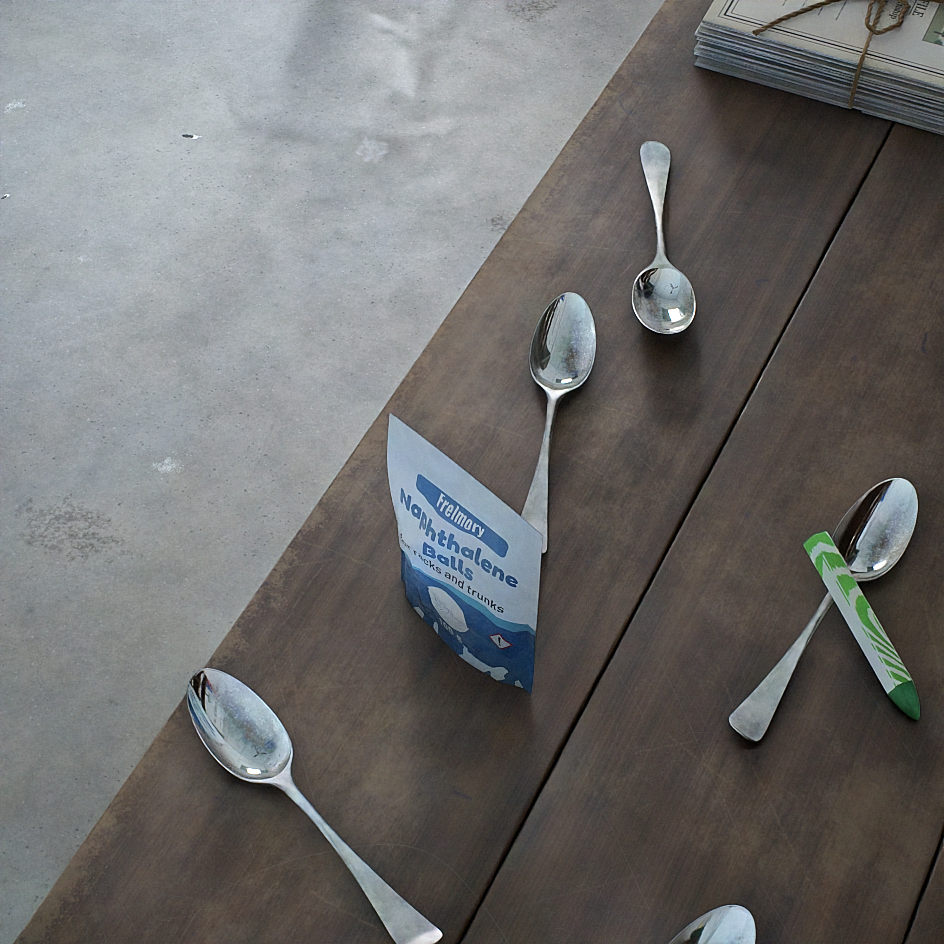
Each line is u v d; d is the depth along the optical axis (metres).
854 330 1.268
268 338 2.315
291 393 2.259
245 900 1.001
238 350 2.302
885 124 1.400
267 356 2.296
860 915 0.999
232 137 2.547
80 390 2.258
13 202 2.463
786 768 1.055
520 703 1.080
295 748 1.060
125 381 2.268
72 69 2.633
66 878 1.008
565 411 1.220
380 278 2.382
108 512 2.142
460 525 1.023
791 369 1.245
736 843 1.025
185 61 2.647
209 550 2.110
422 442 1.017
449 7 2.730
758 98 1.418
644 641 1.108
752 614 1.121
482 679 1.090
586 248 1.314
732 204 1.344
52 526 2.129
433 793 1.043
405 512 1.056
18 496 2.156
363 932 0.990
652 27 1.470
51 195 2.472
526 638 1.055
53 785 1.921
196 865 1.014
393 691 1.084
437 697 1.082
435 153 2.531
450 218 2.452
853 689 1.088
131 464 2.187
